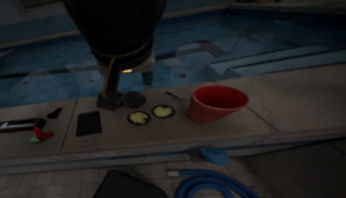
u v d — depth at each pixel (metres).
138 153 0.509
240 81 0.404
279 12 1.156
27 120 0.384
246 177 0.829
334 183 0.505
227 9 1.666
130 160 0.707
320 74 0.373
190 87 0.419
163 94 0.413
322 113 0.278
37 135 0.319
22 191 0.975
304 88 0.341
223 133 0.277
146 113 0.358
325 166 0.521
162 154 0.559
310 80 0.360
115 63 0.118
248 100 0.226
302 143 0.522
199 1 1.742
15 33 1.966
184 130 0.298
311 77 0.369
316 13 0.939
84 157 0.498
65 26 1.921
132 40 0.090
